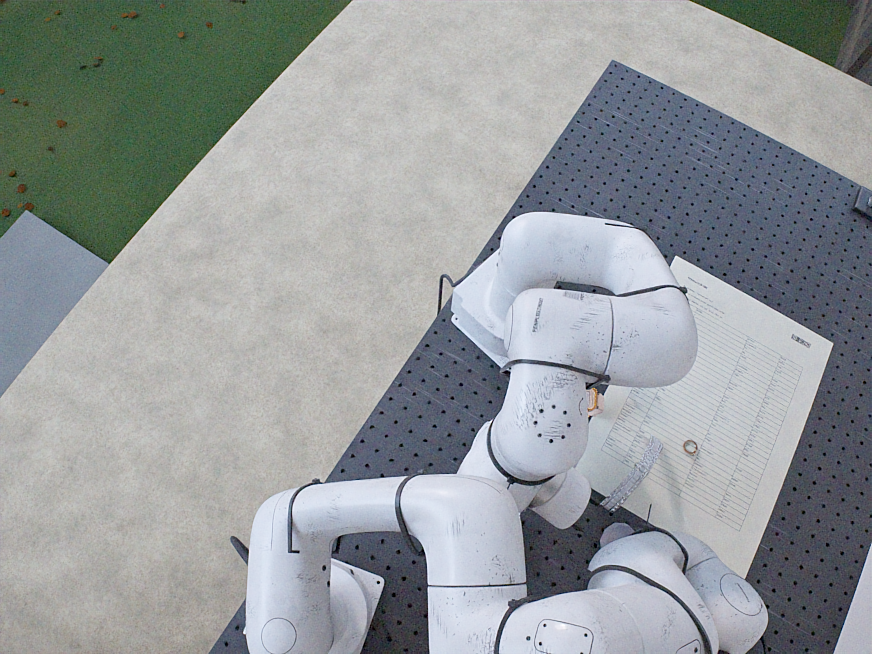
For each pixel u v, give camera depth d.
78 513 1.544
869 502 0.830
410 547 0.489
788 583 0.786
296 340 1.753
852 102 2.187
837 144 2.100
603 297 0.513
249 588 0.530
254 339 1.750
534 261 0.671
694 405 0.882
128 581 1.484
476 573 0.434
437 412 0.869
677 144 1.069
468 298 0.857
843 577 0.789
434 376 0.890
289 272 1.837
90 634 1.429
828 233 1.007
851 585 0.785
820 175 1.055
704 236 0.996
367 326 1.775
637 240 0.642
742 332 0.929
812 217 1.018
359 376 1.716
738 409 0.881
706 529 0.813
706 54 2.248
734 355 0.914
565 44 2.240
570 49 2.230
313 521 0.523
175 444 1.626
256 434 1.644
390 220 1.916
